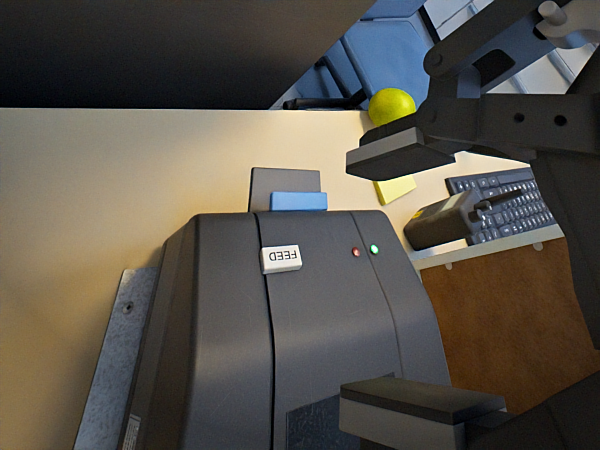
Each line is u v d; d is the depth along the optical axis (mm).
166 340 202
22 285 236
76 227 270
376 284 251
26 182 269
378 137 119
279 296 212
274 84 507
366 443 75
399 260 282
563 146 67
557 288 298
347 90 1415
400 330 231
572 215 65
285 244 246
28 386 212
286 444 165
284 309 206
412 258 432
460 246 491
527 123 74
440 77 107
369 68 1068
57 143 295
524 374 297
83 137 309
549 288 303
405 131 106
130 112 345
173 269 238
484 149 103
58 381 220
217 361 170
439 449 63
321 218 284
